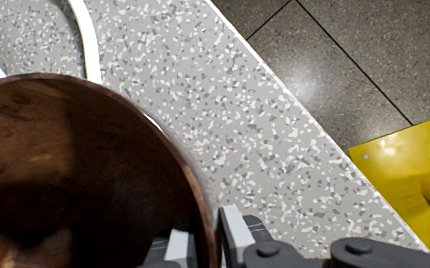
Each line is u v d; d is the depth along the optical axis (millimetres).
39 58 167
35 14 167
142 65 153
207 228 65
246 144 142
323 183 135
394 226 129
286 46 998
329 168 134
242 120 142
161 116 151
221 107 145
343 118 962
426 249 127
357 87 952
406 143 911
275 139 139
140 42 153
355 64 953
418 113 915
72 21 162
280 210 139
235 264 60
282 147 139
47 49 166
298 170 137
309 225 136
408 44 919
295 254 52
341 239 56
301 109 137
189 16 148
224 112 144
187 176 66
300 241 137
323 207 135
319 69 976
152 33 152
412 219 910
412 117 919
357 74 952
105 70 158
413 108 918
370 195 131
